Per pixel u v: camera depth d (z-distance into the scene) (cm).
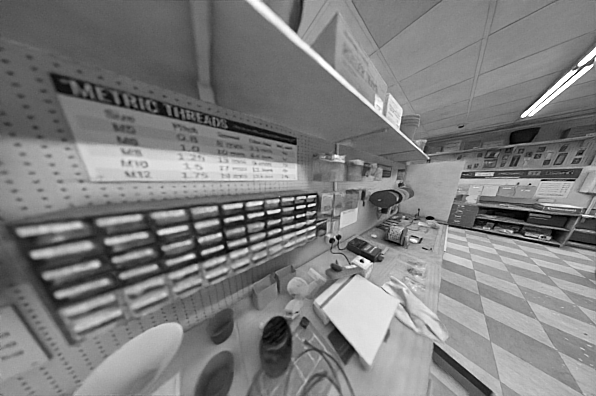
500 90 155.3
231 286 54.7
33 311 27.4
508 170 271.2
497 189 272.6
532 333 97.3
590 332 98.0
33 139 24.3
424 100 175.3
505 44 102.4
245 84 39.8
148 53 30.0
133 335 38.0
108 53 30.0
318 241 89.5
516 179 266.1
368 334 41.5
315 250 89.2
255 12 22.6
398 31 93.5
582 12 82.7
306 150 67.7
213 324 45.7
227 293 54.1
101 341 34.2
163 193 36.6
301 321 49.0
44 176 25.6
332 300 53.1
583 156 215.2
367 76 48.6
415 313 49.3
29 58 22.9
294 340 43.8
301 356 39.8
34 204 25.4
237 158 46.8
